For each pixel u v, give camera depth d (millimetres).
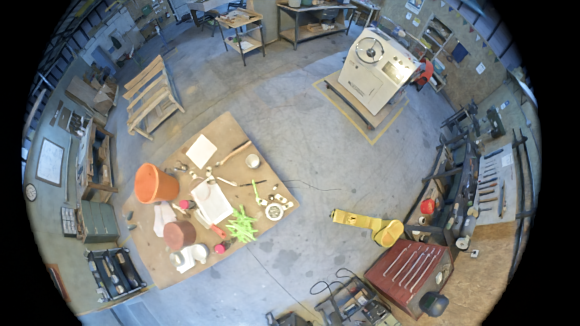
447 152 1559
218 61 2448
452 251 593
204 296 1241
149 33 3318
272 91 2150
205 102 2119
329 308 1110
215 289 1296
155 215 854
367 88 1622
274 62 2376
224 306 1210
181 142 1911
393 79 1230
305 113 2023
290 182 1739
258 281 1365
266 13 1901
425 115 2091
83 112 1331
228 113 1107
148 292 1102
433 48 1826
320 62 2387
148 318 826
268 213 834
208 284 1314
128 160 1829
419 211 1332
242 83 2218
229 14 1771
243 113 2032
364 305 770
